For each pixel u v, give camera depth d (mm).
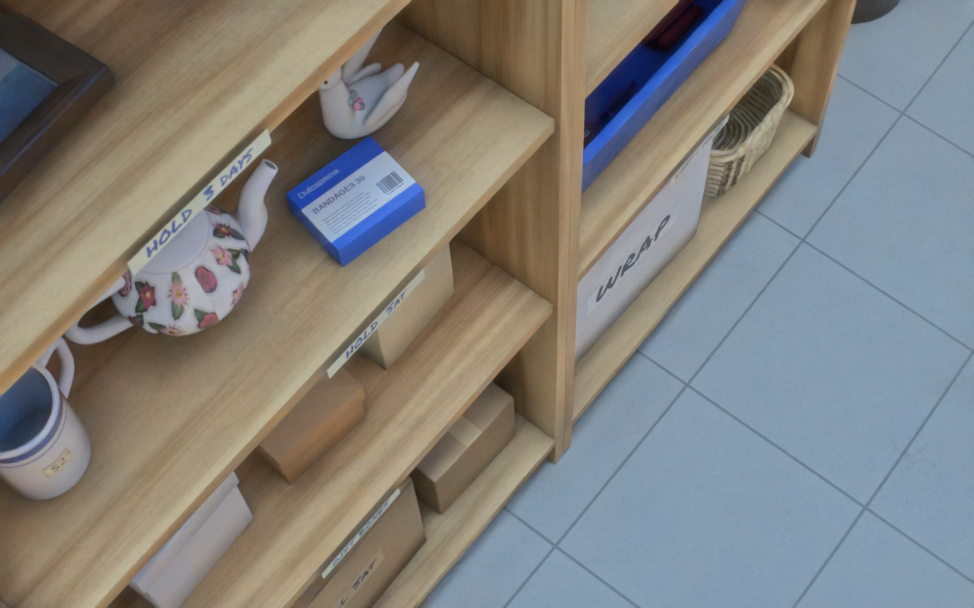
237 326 1142
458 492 1806
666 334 2025
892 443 1932
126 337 1139
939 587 1829
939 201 2122
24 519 1064
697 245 1993
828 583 1838
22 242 809
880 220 2108
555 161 1290
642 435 1950
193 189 828
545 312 1526
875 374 1984
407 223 1185
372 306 1147
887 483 1904
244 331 1139
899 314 2030
